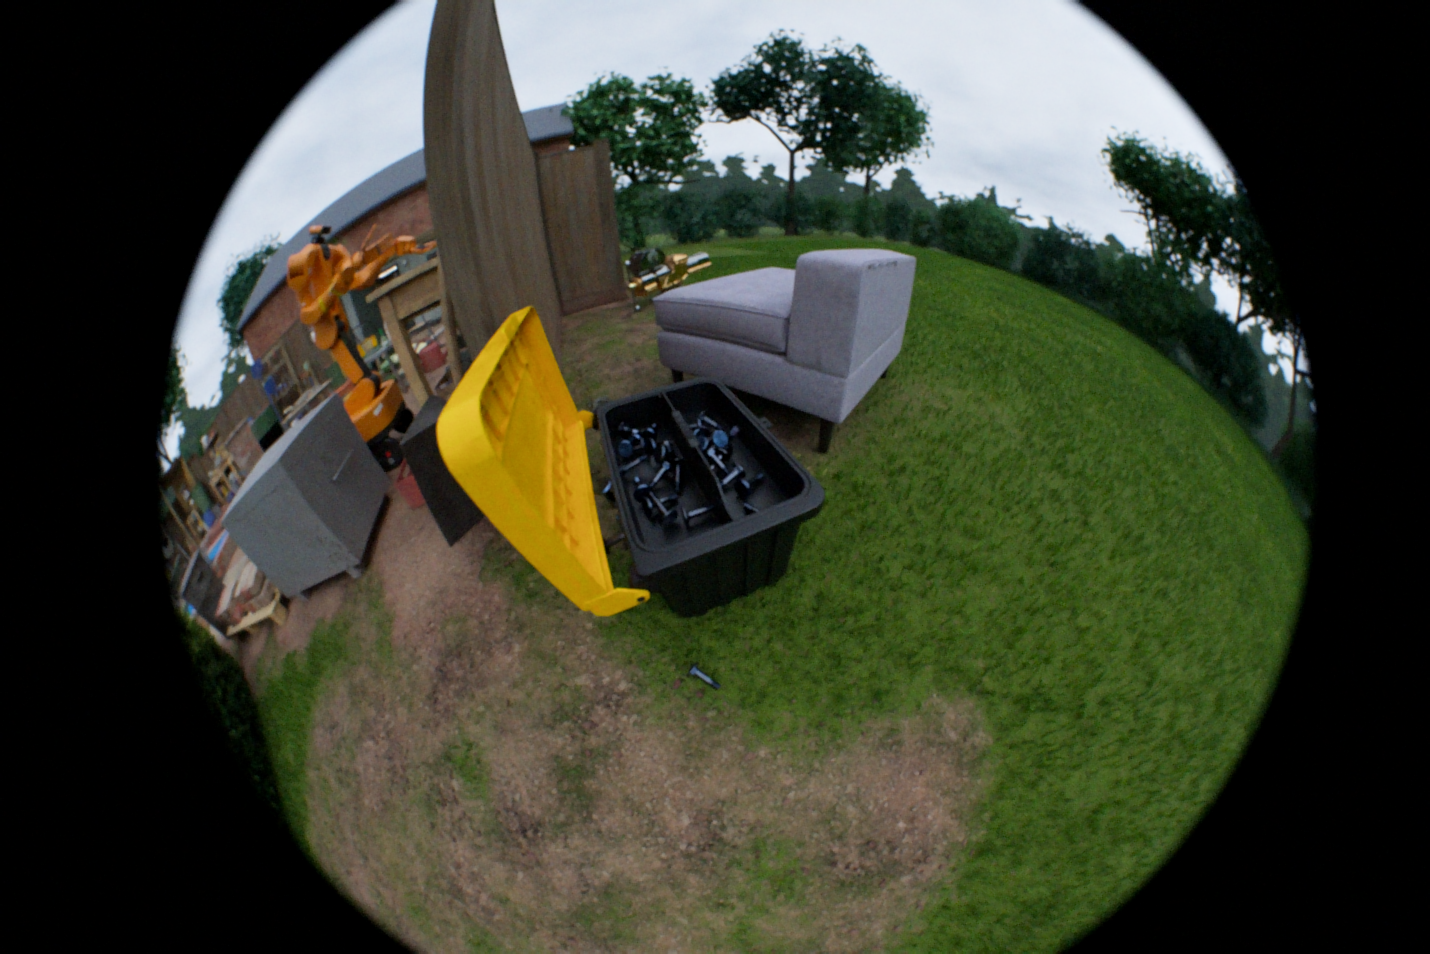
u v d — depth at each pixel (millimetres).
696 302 1051
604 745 478
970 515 885
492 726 460
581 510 596
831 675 590
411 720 396
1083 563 680
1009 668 521
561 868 247
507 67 395
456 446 225
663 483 710
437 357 2329
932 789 369
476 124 314
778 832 353
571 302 2941
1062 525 806
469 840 224
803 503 545
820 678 588
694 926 184
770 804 399
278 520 343
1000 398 1465
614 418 823
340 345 753
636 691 573
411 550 800
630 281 2504
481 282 473
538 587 749
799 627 681
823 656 625
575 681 577
